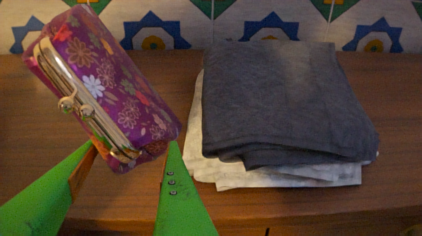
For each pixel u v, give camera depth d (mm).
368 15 563
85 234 360
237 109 358
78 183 171
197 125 394
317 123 342
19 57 549
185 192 151
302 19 565
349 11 558
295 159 330
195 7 543
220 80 391
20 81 494
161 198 147
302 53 447
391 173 375
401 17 567
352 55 583
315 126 339
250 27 570
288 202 343
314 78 404
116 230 333
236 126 341
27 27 543
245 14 555
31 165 368
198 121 398
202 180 354
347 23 572
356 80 521
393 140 418
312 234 383
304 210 336
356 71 542
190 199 146
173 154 189
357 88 505
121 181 357
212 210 334
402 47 607
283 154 330
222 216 329
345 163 355
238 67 407
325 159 337
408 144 412
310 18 564
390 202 343
